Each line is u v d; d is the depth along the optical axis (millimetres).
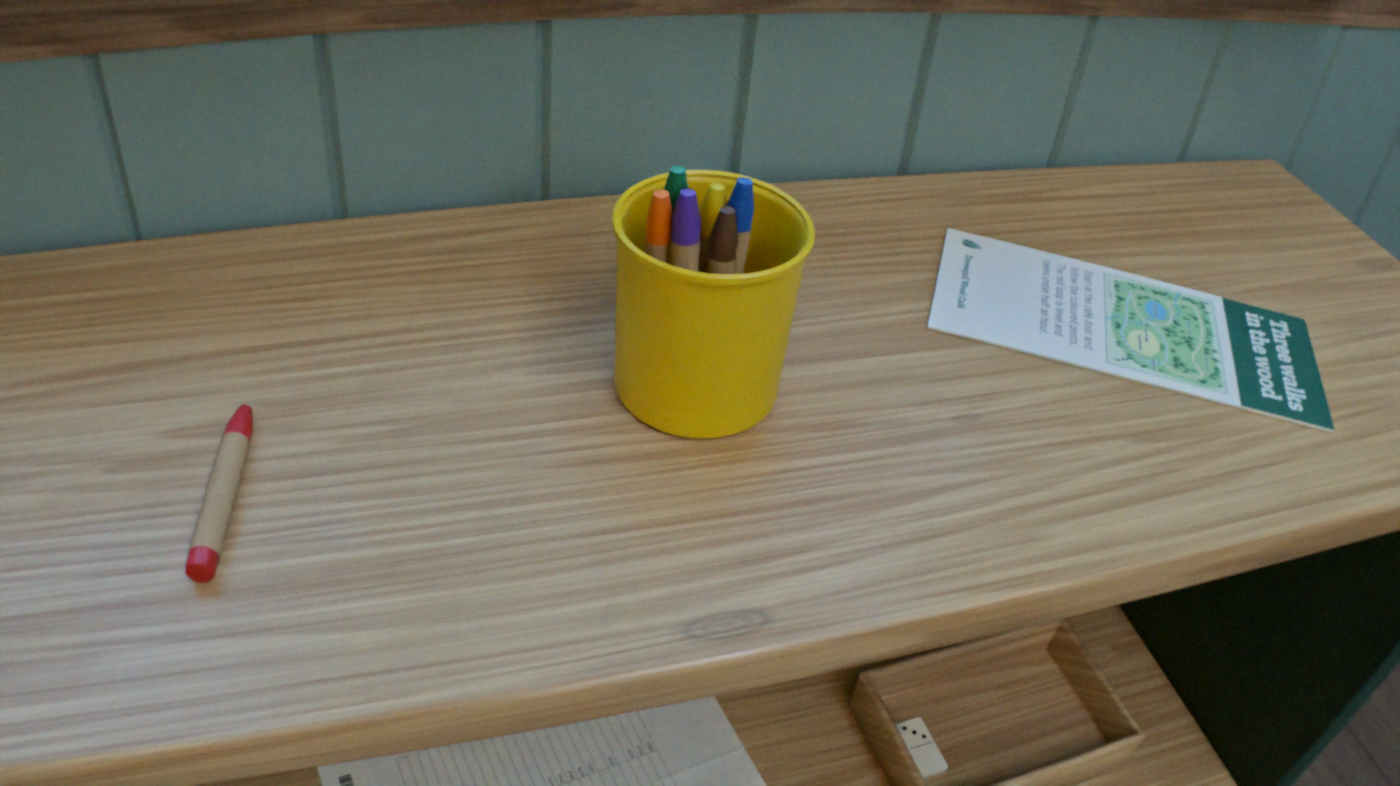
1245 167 708
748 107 598
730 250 419
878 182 635
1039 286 561
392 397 456
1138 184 669
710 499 427
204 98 505
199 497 403
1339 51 691
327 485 414
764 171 629
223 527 382
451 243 548
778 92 597
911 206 617
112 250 522
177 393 446
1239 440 481
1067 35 623
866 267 563
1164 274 587
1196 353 528
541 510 415
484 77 543
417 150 559
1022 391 495
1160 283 575
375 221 559
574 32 541
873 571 405
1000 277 564
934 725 807
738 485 434
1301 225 652
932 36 601
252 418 430
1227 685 792
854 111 619
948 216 612
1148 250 606
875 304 538
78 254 517
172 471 411
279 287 509
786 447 453
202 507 386
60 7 453
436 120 551
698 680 373
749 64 581
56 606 356
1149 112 680
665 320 414
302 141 535
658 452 445
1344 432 493
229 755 329
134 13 466
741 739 794
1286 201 676
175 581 371
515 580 387
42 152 496
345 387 458
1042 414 484
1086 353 519
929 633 397
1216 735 808
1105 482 452
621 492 426
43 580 364
